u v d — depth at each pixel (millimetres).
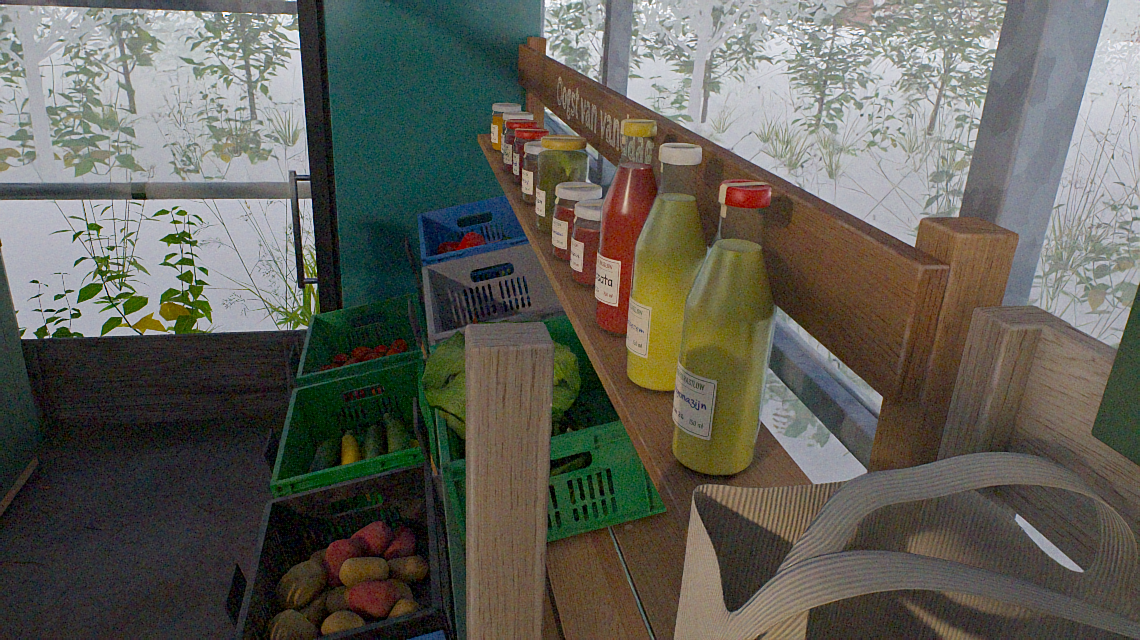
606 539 1172
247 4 2893
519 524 474
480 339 437
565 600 1076
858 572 317
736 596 458
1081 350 464
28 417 2914
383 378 1926
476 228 2292
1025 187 656
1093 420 457
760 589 334
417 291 2418
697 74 8296
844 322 616
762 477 721
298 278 2373
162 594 2500
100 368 3304
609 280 972
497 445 452
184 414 3444
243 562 2650
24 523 2787
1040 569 401
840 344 623
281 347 3412
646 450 757
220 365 3393
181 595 2500
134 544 2710
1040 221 670
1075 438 470
